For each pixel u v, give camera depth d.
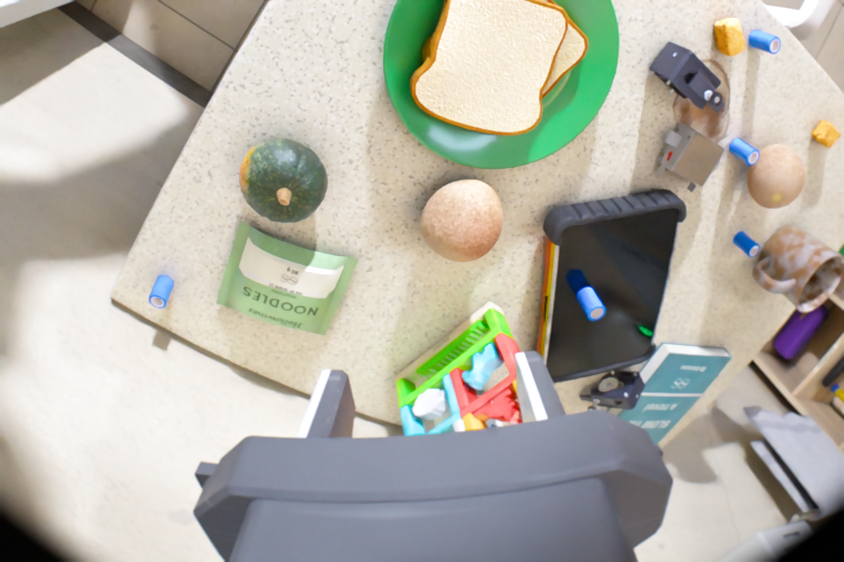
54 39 0.917
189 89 1.143
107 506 0.269
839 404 1.231
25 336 0.375
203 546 0.284
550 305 0.511
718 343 0.611
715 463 0.781
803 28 0.684
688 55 0.469
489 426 0.495
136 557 0.236
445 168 0.504
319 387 0.165
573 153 0.518
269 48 0.465
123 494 0.291
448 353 0.524
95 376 0.395
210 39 1.185
